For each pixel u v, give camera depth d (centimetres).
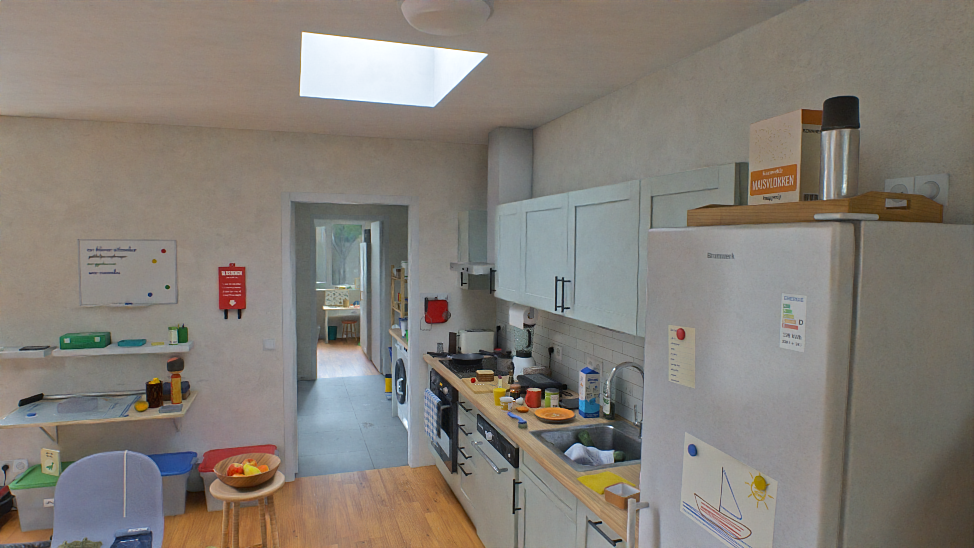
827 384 104.1
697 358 138.4
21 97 310.8
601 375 309.1
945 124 143.0
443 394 391.4
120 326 384.2
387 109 341.9
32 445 370.9
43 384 371.2
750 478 122.0
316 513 375.8
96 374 381.1
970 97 137.2
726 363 129.0
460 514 377.5
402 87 327.9
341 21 205.1
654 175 263.4
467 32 195.6
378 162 434.0
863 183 165.2
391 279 767.4
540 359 387.8
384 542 340.4
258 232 409.4
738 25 204.2
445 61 307.4
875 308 106.1
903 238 107.6
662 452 152.0
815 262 106.3
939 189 143.8
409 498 400.5
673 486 147.5
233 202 402.9
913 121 150.9
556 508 232.0
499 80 279.1
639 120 274.2
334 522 364.0
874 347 106.7
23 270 363.9
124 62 251.1
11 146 357.7
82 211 373.0
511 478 276.1
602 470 221.6
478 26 190.7
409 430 457.7
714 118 224.9
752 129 151.8
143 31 213.8
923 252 109.6
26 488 335.9
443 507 387.4
